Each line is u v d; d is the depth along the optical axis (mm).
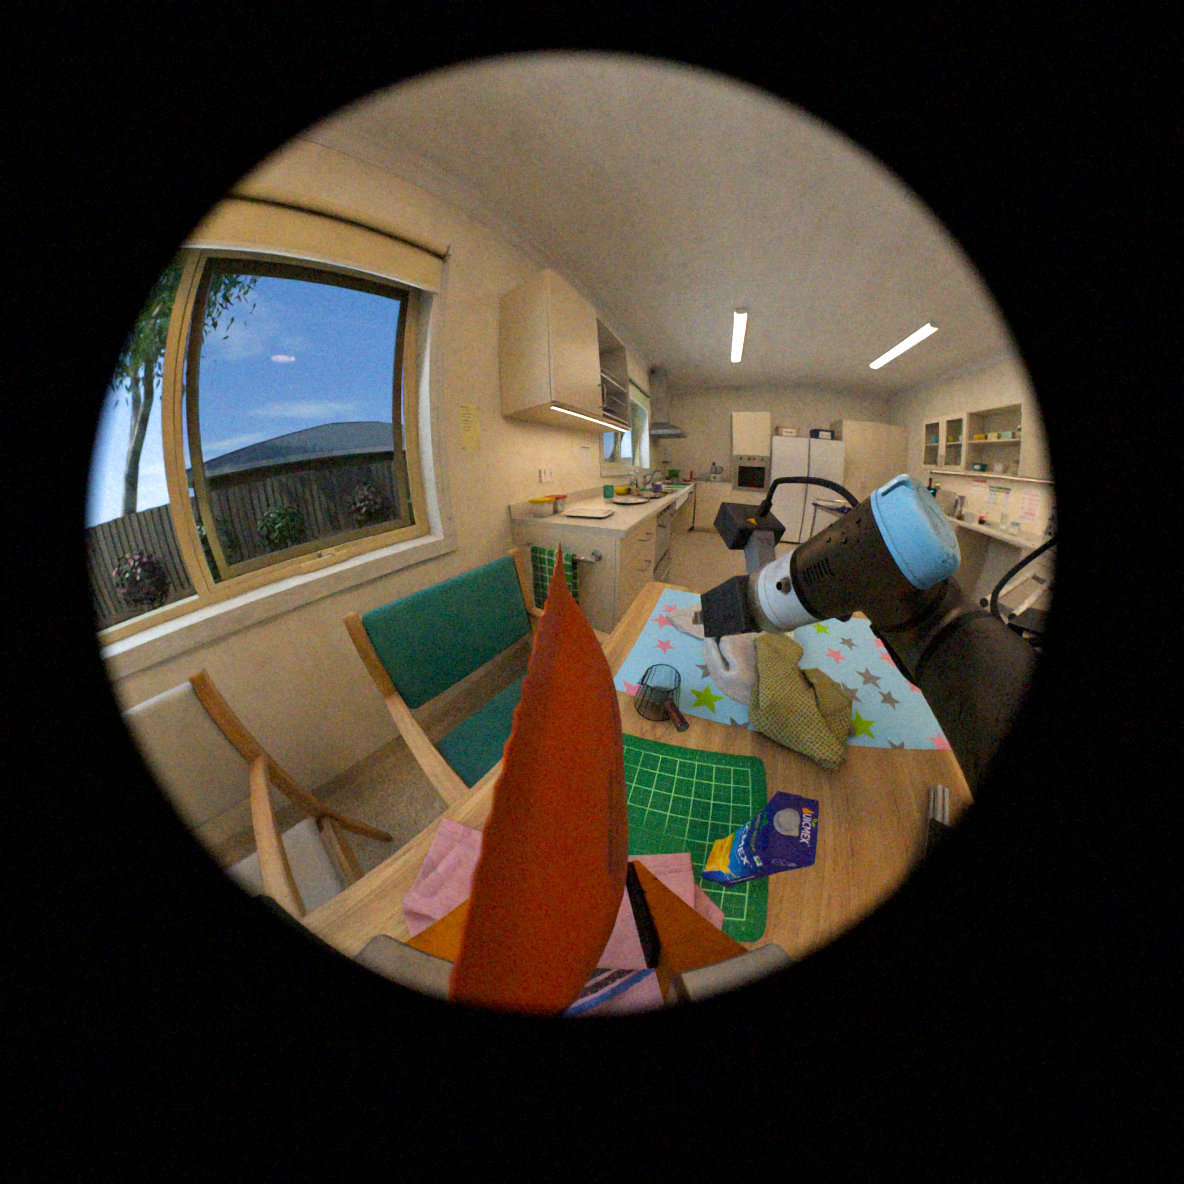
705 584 2126
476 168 319
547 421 1281
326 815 184
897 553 54
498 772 219
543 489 1396
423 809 465
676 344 2196
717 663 361
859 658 263
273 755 258
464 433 907
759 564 188
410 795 504
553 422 1320
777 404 2969
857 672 238
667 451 3892
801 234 415
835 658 292
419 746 298
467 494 970
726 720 261
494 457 1065
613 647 469
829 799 94
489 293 816
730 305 1309
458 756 432
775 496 2945
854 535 80
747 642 382
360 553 701
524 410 995
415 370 757
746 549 208
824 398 2434
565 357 891
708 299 1306
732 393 3366
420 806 473
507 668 1263
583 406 1056
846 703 180
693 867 90
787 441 2631
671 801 168
